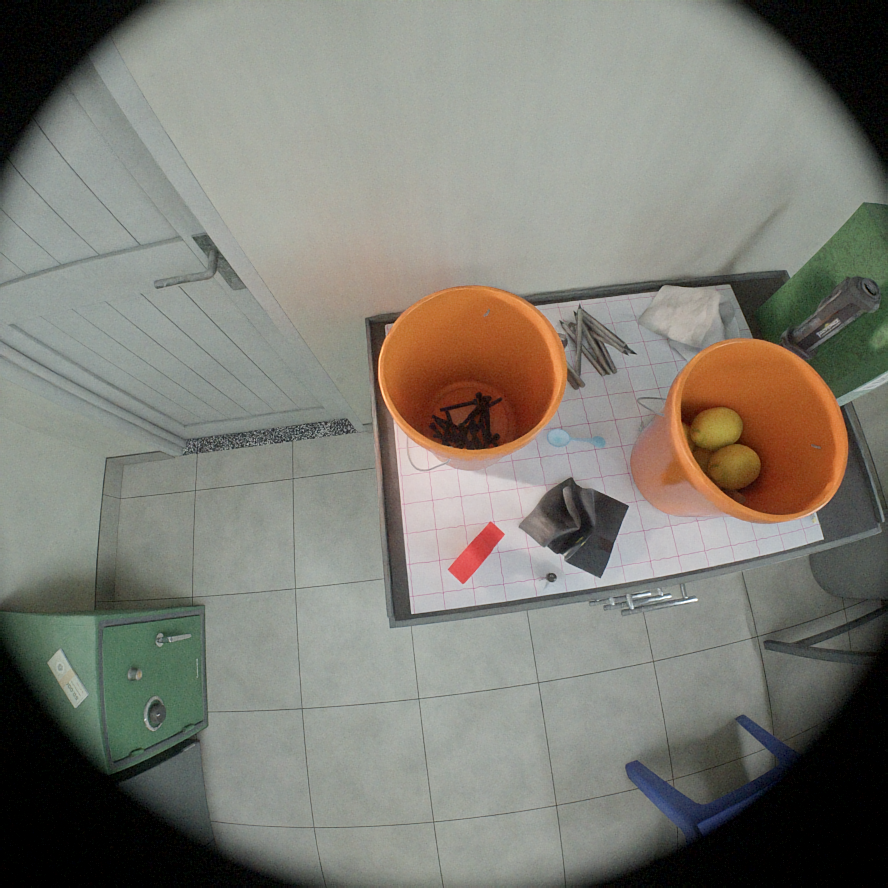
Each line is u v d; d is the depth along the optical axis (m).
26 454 1.229
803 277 0.757
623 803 1.224
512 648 1.418
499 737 1.322
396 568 0.771
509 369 0.785
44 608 1.185
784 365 0.603
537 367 0.690
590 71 0.498
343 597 1.496
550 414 0.568
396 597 0.754
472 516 0.796
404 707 1.366
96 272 0.778
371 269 0.811
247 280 0.790
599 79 0.508
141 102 0.450
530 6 0.419
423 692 1.380
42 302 0.821
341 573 1.524
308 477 1.650
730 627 1.399
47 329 0.925
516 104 0.535
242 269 0.760
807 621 1.382
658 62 0.488
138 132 0.486
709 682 1.341
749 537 0.759
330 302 0.890
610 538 0.769
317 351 1.071
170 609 1.296
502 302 0.653
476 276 0.871
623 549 0.764
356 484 1.633
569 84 0.513
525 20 0.434
